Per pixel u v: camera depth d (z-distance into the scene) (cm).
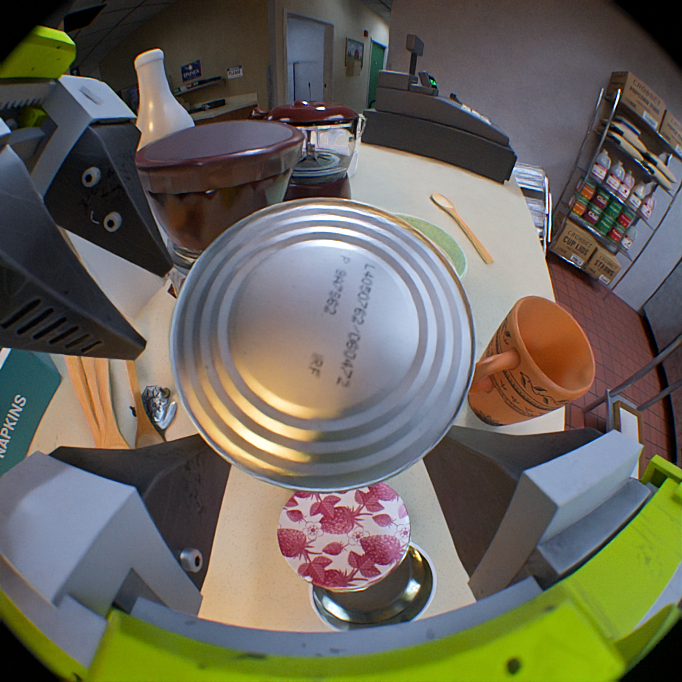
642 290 148.8
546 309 15.8
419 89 42.3
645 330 153.5
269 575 13.2
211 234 14.4
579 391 11.1
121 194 5.2
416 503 16.6
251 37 122.6
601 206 118.6
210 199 12.0
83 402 14.9
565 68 60.2
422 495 16.9
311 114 19.8
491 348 16.6
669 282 110.1
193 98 195.6
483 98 124.1
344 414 5.4
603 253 141.5
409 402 5.6
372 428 5.4
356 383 5.6
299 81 348.0
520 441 5.2
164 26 90.6
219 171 10.6
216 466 6.8
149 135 17.0
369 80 342.2
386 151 56.2
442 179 47.5
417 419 5.5
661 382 117.5
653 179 67.8
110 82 155.4
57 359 21.1
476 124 43.9
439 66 116.1
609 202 112.8
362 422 5.4
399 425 5.4
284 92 195.3
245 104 181.5
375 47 282.2
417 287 6.4
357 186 41.8
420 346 6.0
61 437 16.1
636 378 70.5
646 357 133.4
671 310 107.6
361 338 5.9
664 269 112.8
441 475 6.9
